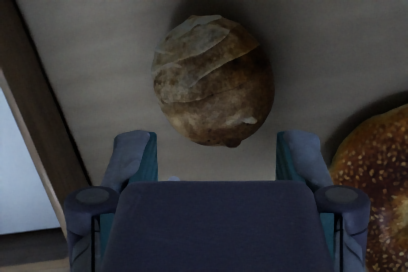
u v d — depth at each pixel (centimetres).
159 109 33.5
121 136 22.3
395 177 27.5
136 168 20.2
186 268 9.3
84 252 17.3
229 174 33.3
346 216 17.8
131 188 11.4
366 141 28.0
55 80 35.2
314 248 9.7
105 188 18.9
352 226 17.9
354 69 29.1
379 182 28.0
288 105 30.8
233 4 30.1
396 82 28.6
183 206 10.8
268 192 11.2
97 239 16.8
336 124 30.3
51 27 34.1
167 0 31.2
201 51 27.0
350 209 17.8
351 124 30.1
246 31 28.4
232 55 27.1
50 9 33.7
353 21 28.4
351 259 17.0
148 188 11.4
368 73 28.9
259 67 27.6
